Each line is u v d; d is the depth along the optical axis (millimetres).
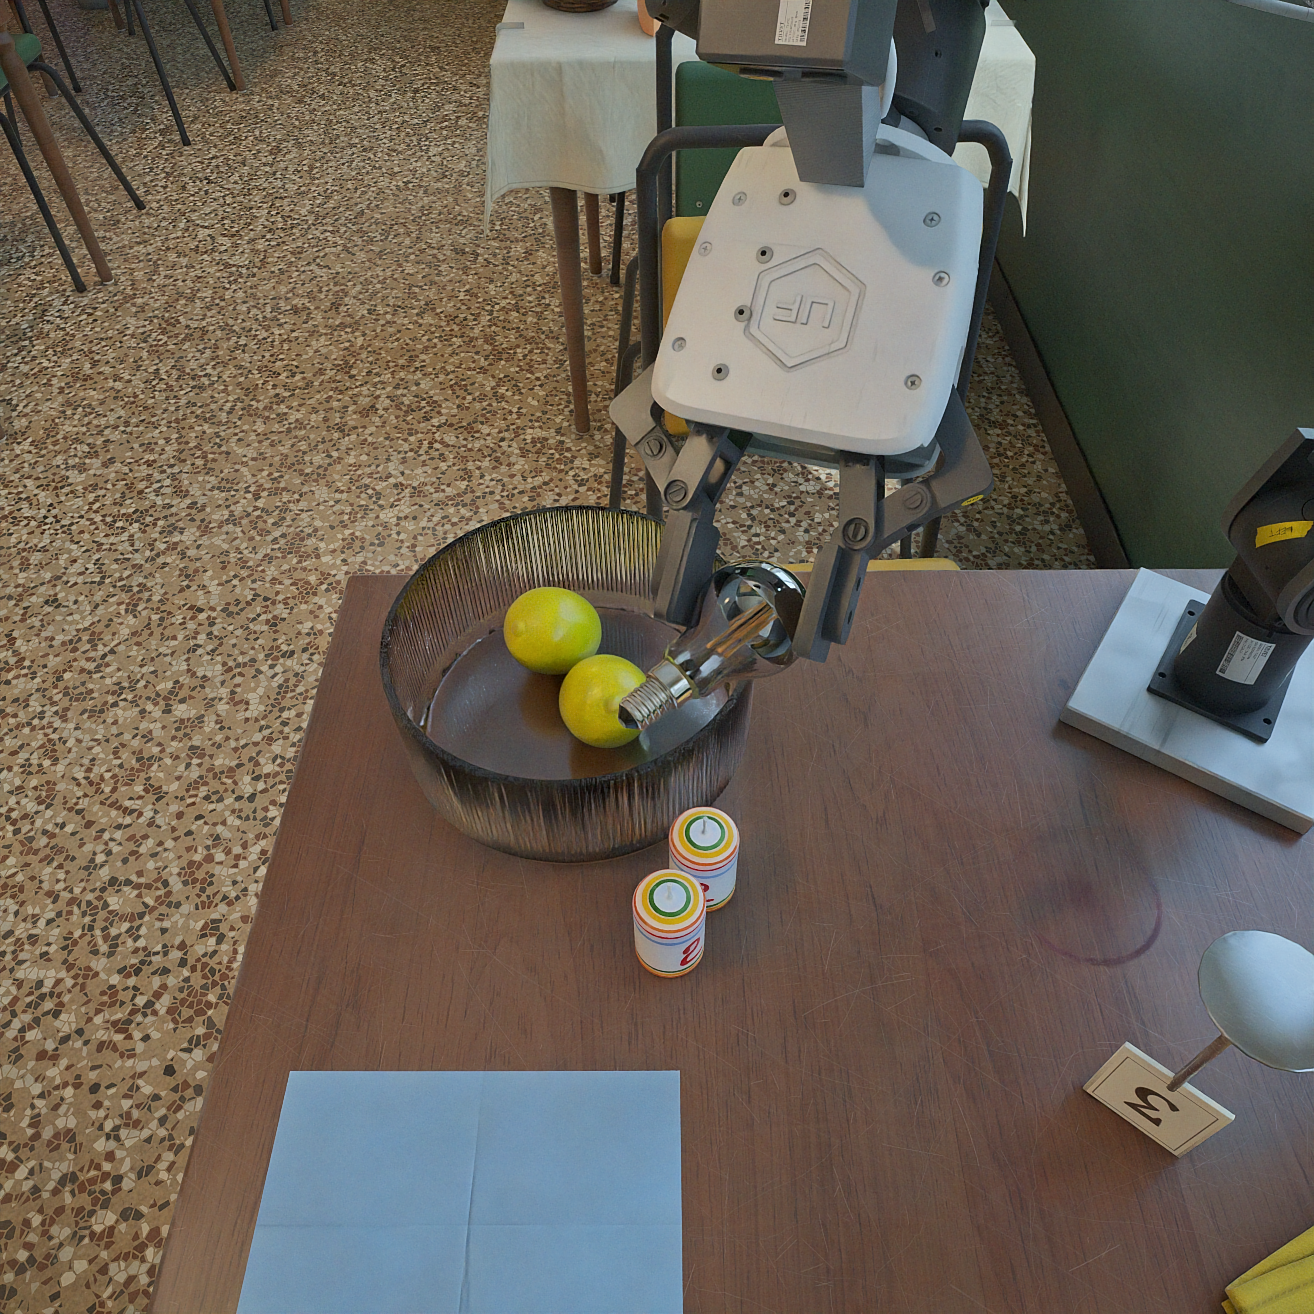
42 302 2485
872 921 593
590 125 1552
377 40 3662
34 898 1425
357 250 2634
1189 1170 503
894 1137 515
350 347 2335
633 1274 476
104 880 1444
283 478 2028
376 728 688
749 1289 472
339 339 2358
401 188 2868
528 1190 500
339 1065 541
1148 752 658
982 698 701
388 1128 519
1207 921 591
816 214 336
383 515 1953
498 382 2238
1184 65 1519
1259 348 1340
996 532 1910
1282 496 587
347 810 646
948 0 331
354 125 3162
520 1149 513
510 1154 511
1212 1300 466
